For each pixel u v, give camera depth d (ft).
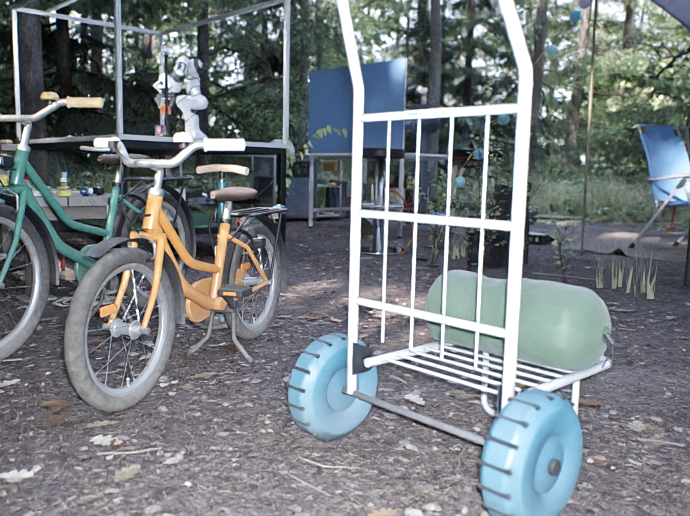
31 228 6.942
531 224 28.049
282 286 8.296
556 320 4.488
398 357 4.991
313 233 21.684
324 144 22.940
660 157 19.181
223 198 6.732
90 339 7.708
